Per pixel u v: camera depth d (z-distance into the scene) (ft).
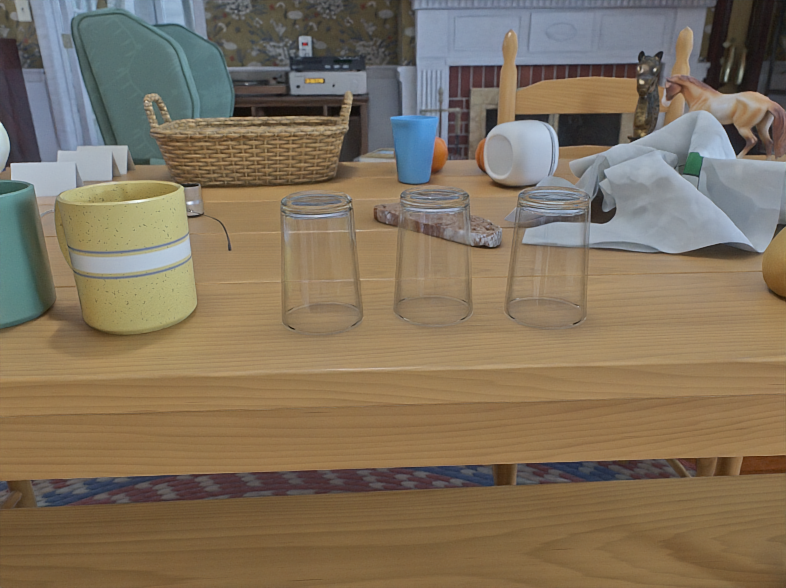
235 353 1.350
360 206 2.694
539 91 3.895
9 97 11.808
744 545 2.122
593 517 2.256
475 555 2.089
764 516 2.255
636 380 1.308
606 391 1.315
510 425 1.604
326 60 11.166
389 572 2.023
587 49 10.921
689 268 1.862
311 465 1.624
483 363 1.294
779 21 10.318
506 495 2.373
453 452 1.627
